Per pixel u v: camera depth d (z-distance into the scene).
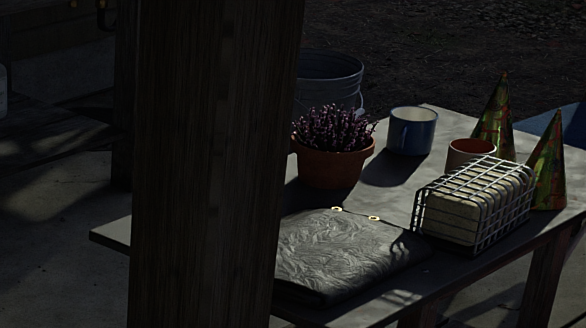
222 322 1.932
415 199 2.312
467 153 2.538
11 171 3.289
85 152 3.849
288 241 2.232
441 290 2.210
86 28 4.116
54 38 4.037
